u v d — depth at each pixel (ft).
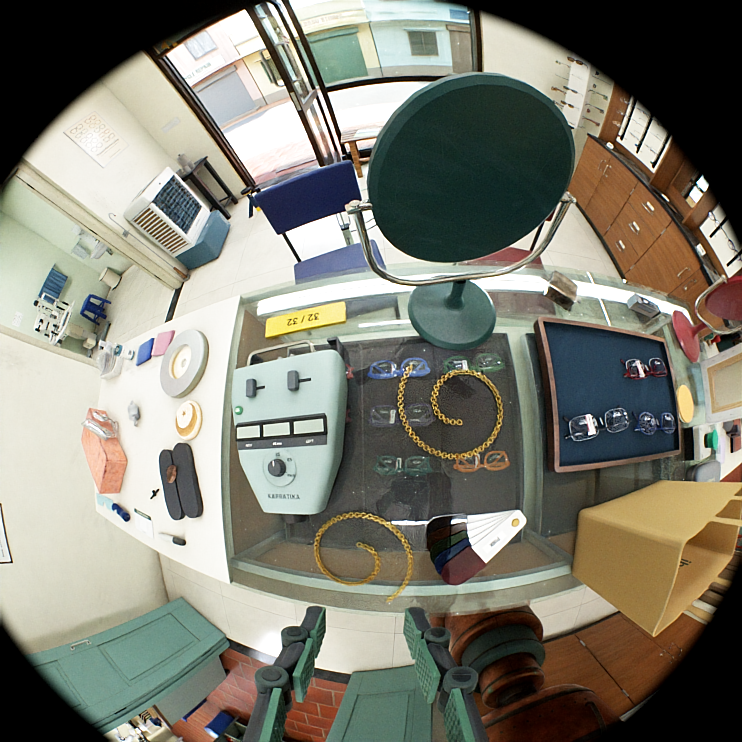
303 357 0.957
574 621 2.320
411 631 0.353
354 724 1.629
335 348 1.108
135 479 1.363
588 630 1.912
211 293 5.630
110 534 3.362
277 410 0.940
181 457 1.208
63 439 2.651
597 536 0.589
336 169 1.947
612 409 0.775
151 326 6.203
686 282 1.209
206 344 1.346
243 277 5.430
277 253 5.329
